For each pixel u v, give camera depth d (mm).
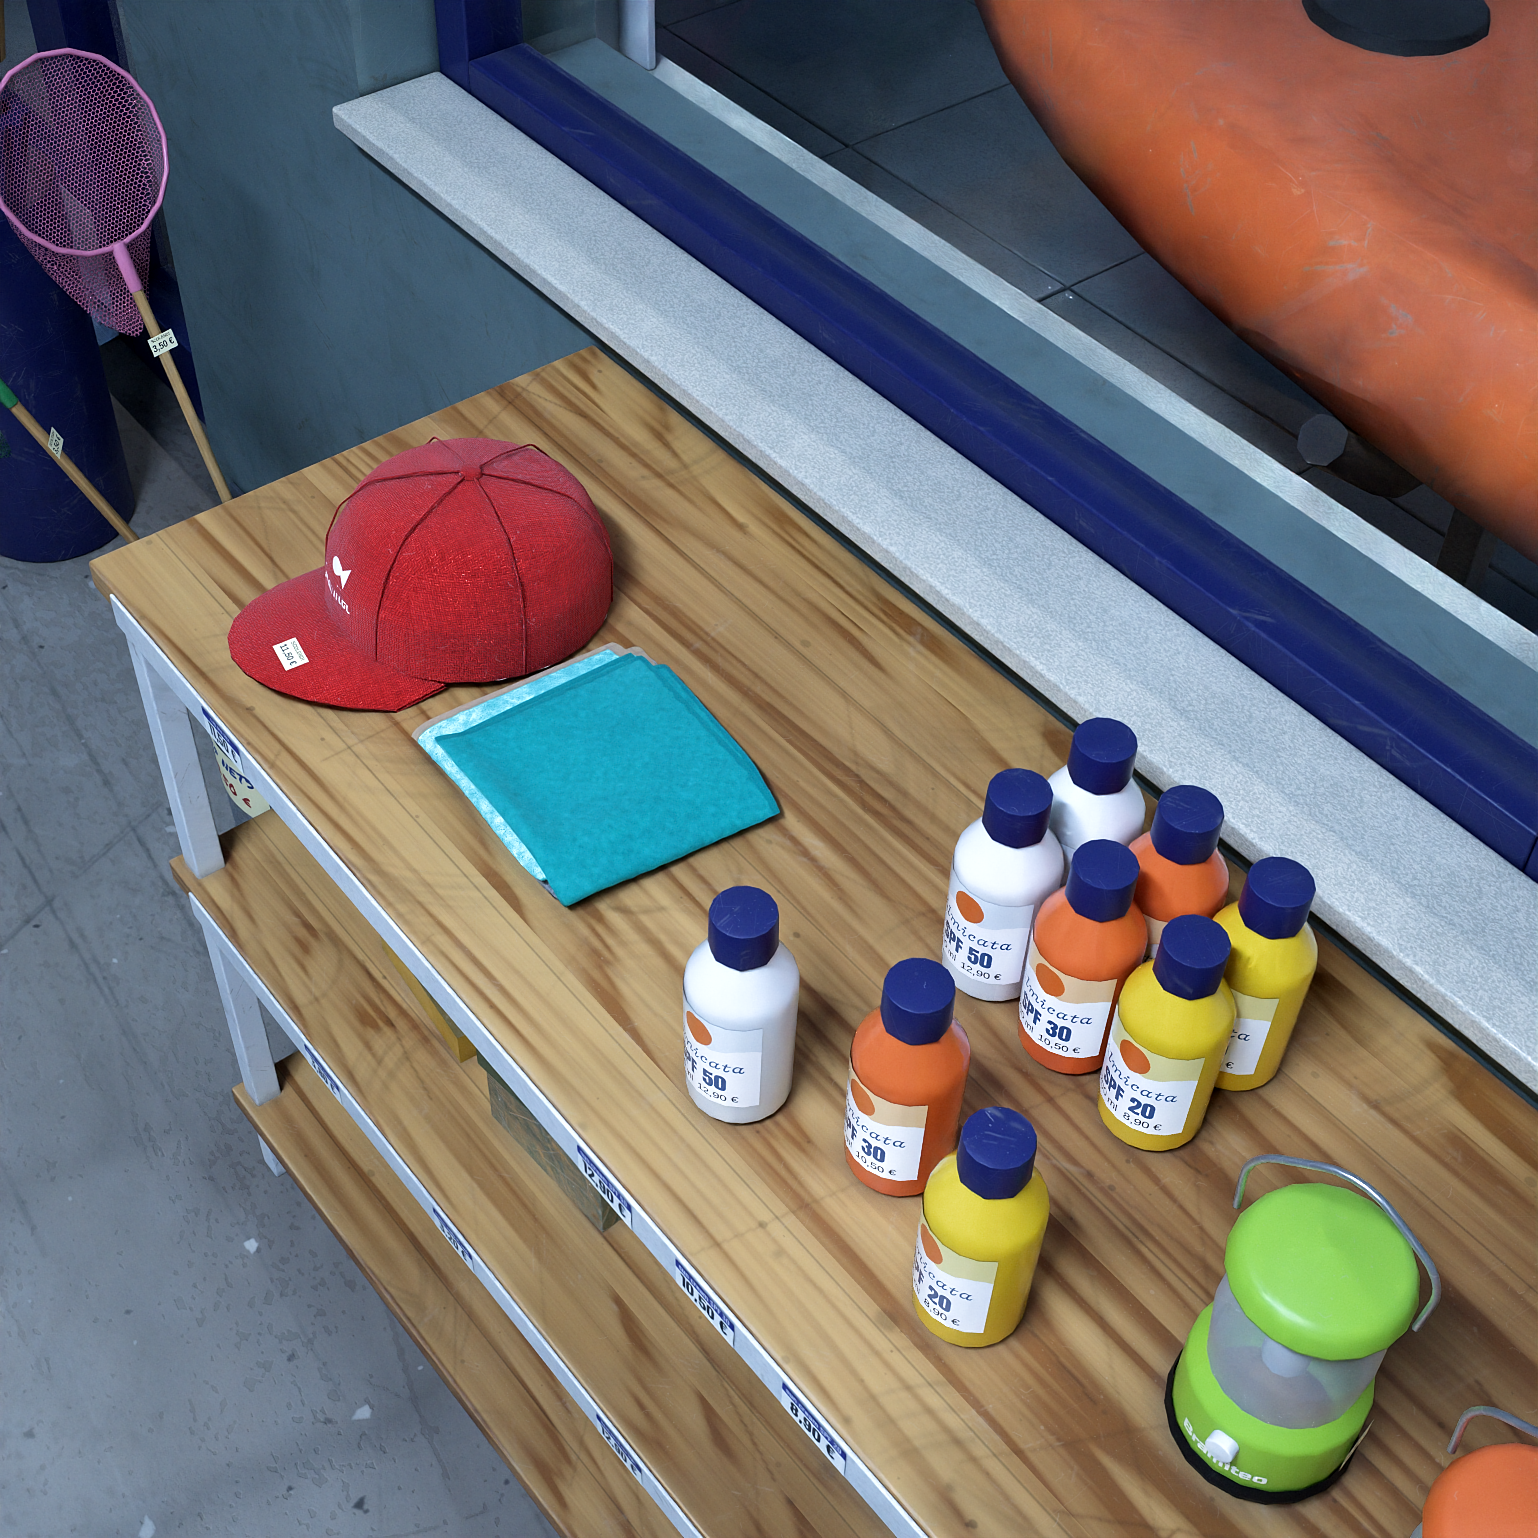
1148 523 1386
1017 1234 995
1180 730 1294
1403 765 1265
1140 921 1124
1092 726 1166
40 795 2341
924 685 1405
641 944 1246
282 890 1683
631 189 1675
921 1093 1056
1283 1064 1198
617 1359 1408
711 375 1536
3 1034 2114
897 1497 1014
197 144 2160
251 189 2097
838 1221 1119
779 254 1597
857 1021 1211
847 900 1274
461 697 1386
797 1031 1205
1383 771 1275
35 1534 1757
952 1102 1075
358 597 1360
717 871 1287
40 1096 2063
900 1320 1080
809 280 1573
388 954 1635
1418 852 1230
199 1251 1949
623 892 1274
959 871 1163
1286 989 1111
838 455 1474
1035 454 1434
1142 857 1149
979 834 1152
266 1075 1900
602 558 1411
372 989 1617
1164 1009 1077
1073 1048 1164
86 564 2611
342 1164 1880
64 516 2568
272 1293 1922
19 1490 1783
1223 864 1155
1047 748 1368
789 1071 1149
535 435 1582
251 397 2371
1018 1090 1181
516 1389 1734
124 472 2637
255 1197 1991
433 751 1329
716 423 1514
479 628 1353
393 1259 1815
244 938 1648
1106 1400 1051
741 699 1391
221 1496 1786
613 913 1262
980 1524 1005
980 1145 975
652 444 1578
